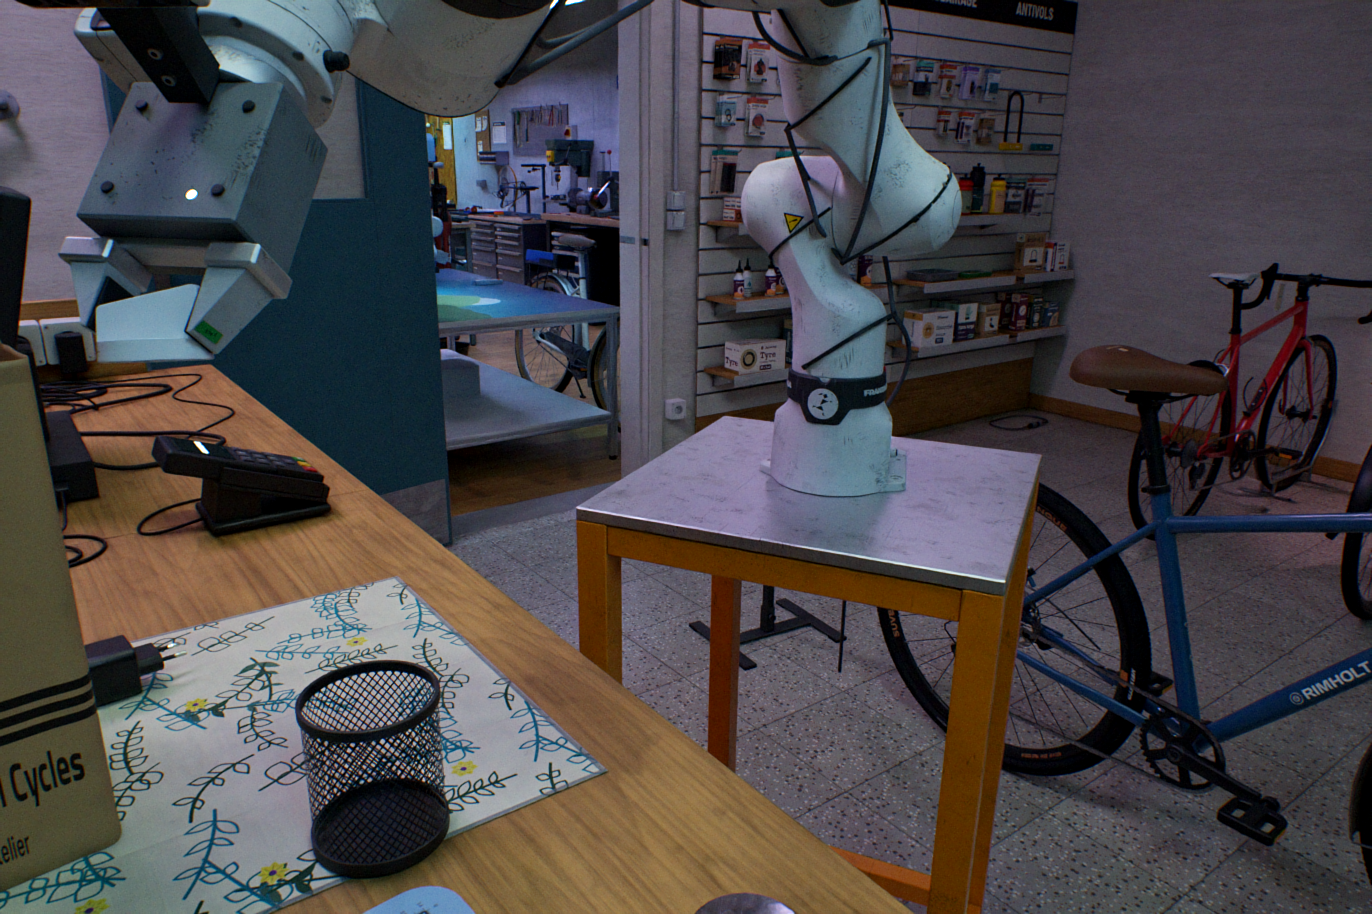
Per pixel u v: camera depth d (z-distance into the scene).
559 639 0.834
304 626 0.850
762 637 2.777
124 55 0.502
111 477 1.243
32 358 1.188
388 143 2.912
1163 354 4.814
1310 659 2.688
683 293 3.851
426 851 0.566
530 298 4.453
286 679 0.763
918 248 1.050
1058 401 5.320
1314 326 4.247
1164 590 1.776
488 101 0.611
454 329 3.800
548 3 0.523
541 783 0.639
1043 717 2.388
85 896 0.536
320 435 2.954
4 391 0.486
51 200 2.527
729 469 1.228
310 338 2.864
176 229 0.452
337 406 2.975
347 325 2.941
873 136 0.986
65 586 0.527
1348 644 2.777
